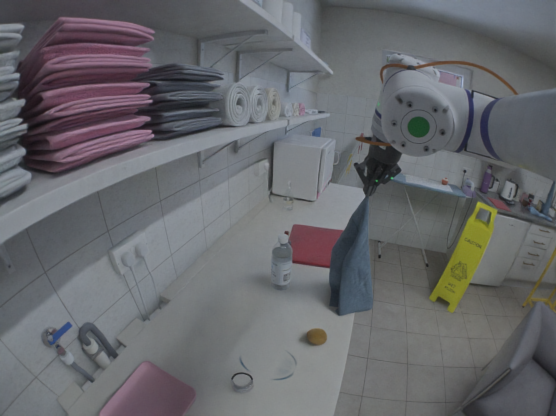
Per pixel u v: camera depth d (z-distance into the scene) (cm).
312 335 56.9
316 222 122.3
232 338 58.4
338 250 68.9
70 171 20.5
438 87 25.2
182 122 35.5
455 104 24.2
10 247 22.8
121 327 53.2
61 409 25.5
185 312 64.6
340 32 198.7
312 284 80.7
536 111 10.8
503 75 152.2
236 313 66.9
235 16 43.9
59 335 29.3
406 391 108.3
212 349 54.2
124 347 50.9
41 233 30.3
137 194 56.4
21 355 20.4
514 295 169.6
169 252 73.0
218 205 98.8
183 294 71.3
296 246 100.1
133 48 22.1
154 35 46.0
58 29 11.2
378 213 263.4
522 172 180.4
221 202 100.7
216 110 45.5
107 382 37.2
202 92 37.8
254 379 47.6
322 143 142.8
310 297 74.9
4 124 9.6
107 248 48.5
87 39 15.9
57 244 34.3
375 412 98.4
